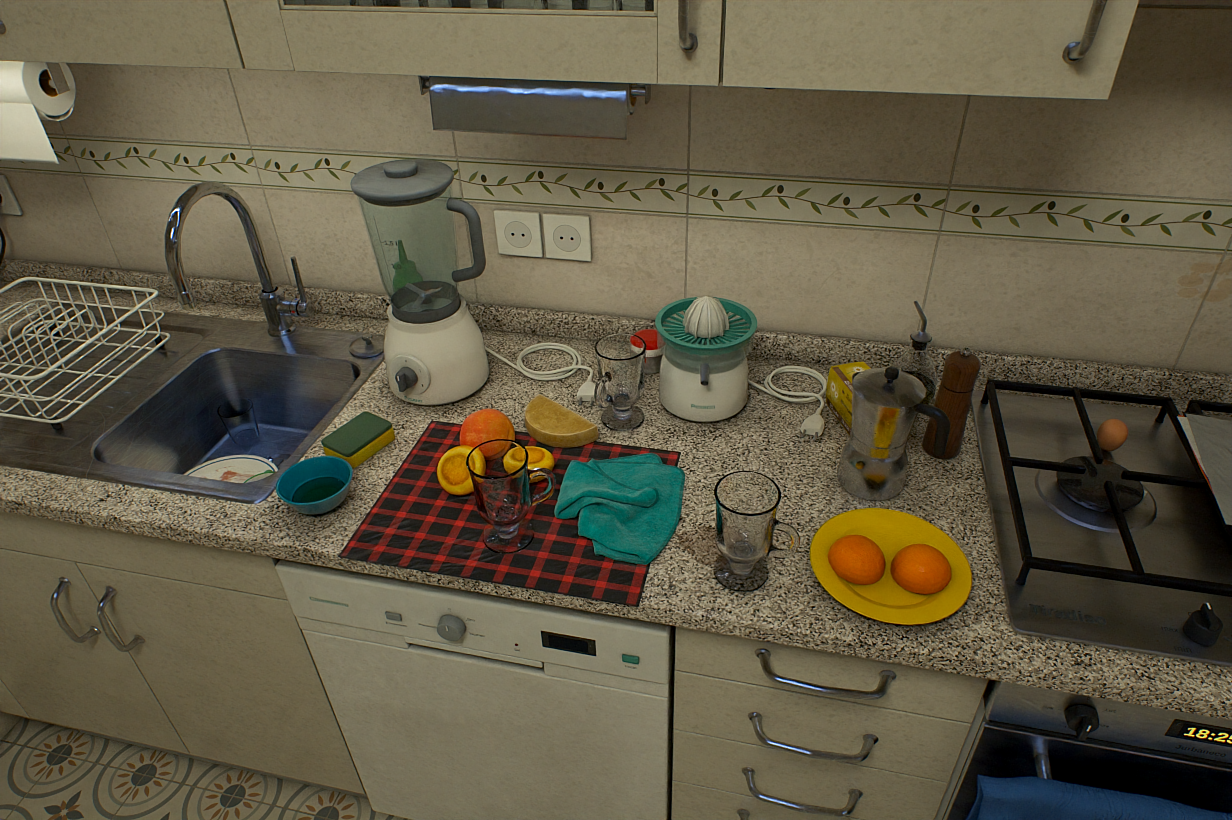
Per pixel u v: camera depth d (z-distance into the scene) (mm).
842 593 1022
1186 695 913
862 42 867
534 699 1277
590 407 1379
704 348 1231
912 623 980
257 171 1524
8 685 1717
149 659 1507
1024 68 846
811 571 1074
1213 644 958
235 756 1663
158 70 1448
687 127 1292
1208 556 1067
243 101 1445
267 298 1544
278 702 1489
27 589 1460
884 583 1048
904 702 1090
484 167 1412
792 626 1003
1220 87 1097
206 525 1175
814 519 1150
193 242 1655
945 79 869
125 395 1453
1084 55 801
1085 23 811
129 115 1516
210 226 1622
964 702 1063
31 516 1318
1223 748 972
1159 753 1011
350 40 994
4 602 1508
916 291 1362
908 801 1218
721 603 1035
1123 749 1016
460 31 958
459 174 1432
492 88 1144
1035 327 1351
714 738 1239
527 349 1511
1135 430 1279
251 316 1661
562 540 1130
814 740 1184
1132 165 1177
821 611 1021
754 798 1310
